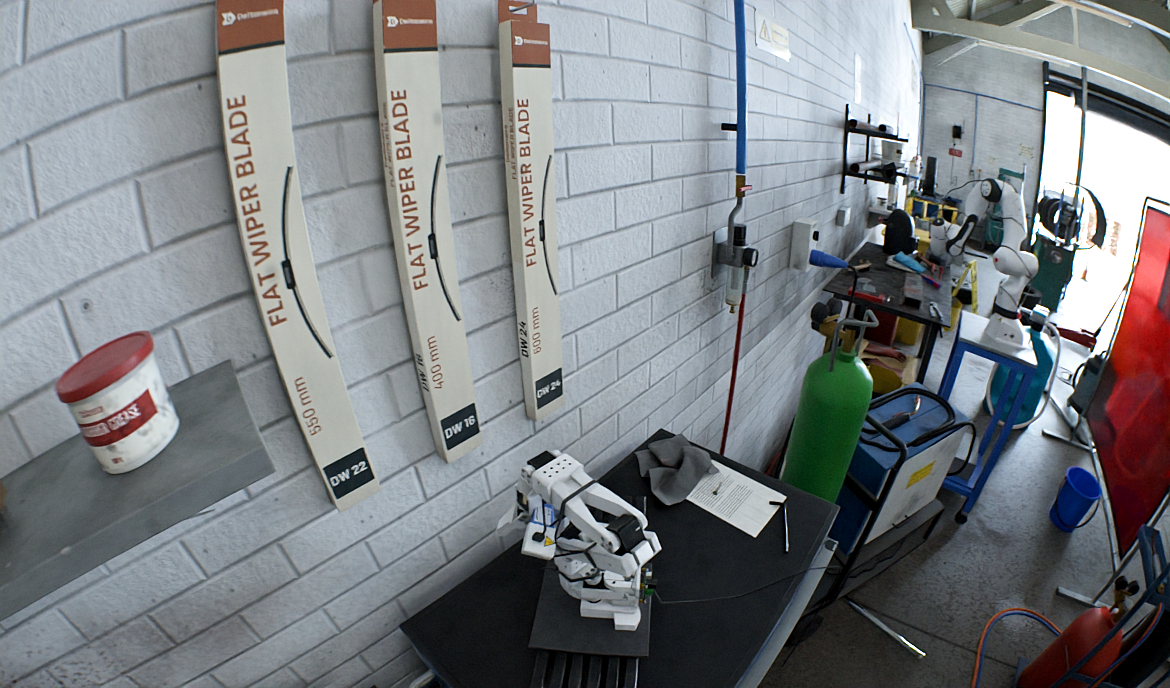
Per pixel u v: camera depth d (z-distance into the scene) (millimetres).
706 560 700
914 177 4501
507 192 590
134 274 293
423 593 695
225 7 246
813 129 1482
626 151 758
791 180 1404
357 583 587
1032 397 2031
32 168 176
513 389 725
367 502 572
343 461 501
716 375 1323
